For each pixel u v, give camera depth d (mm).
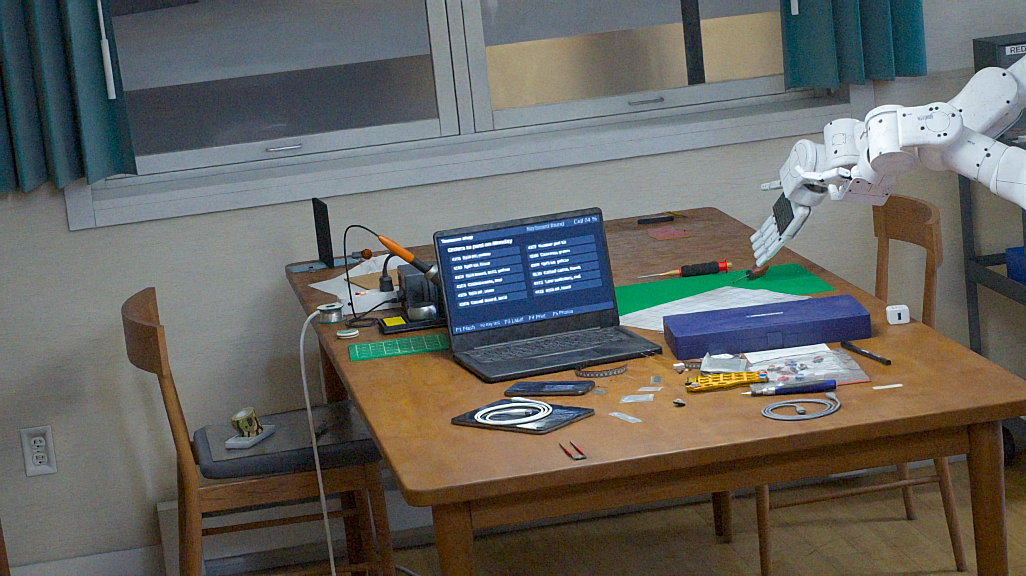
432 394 4184
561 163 5798
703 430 3775
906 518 5703
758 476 3811
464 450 3806
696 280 4886
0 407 5668
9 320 5636
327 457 5043
